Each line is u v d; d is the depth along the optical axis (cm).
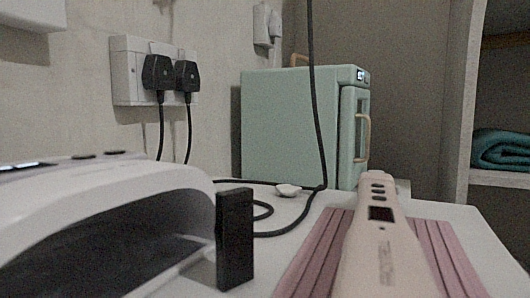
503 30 79.4
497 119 86.4
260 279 23.5
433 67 91.2
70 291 21.1
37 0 29.8
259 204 40.2
